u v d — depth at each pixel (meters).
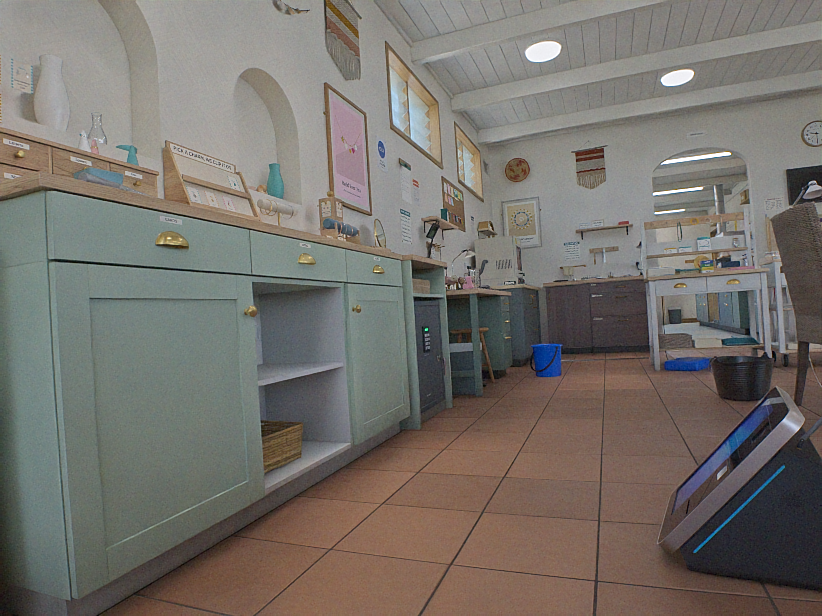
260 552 1.323
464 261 5.566
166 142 1.790
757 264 5.968
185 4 1.920
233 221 1.454
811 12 4.089
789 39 4.306
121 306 1.105
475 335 3.582
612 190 6.557
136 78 1.823
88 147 1.379
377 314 2.346
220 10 2.107
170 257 1.232
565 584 1.076
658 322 6.381
